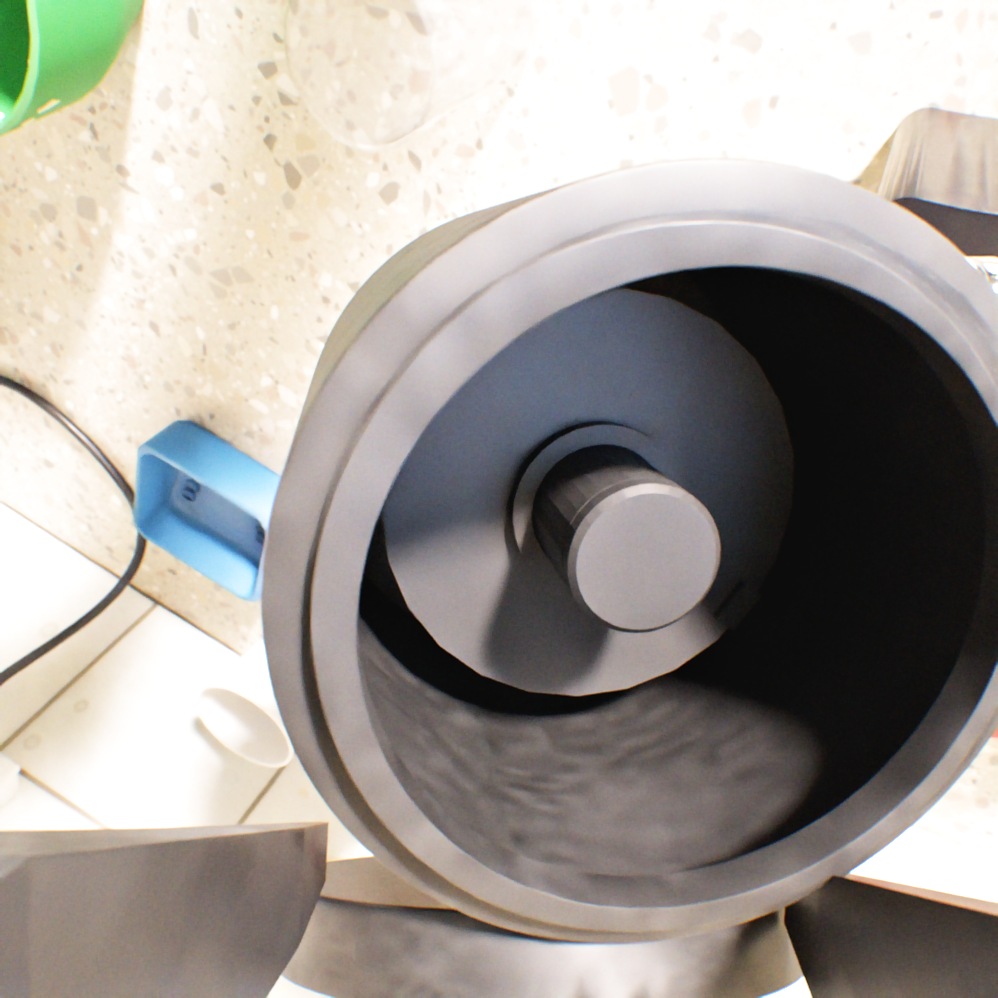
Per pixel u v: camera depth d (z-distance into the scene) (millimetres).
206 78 373
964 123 260
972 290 97
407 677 160
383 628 171
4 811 519
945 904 95
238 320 447
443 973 123
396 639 172
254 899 113
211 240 424
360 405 90
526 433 138
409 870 109
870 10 265
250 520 525
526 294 84
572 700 176
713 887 113
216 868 103
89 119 412
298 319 430
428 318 88
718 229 85
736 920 120
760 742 146
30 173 447
